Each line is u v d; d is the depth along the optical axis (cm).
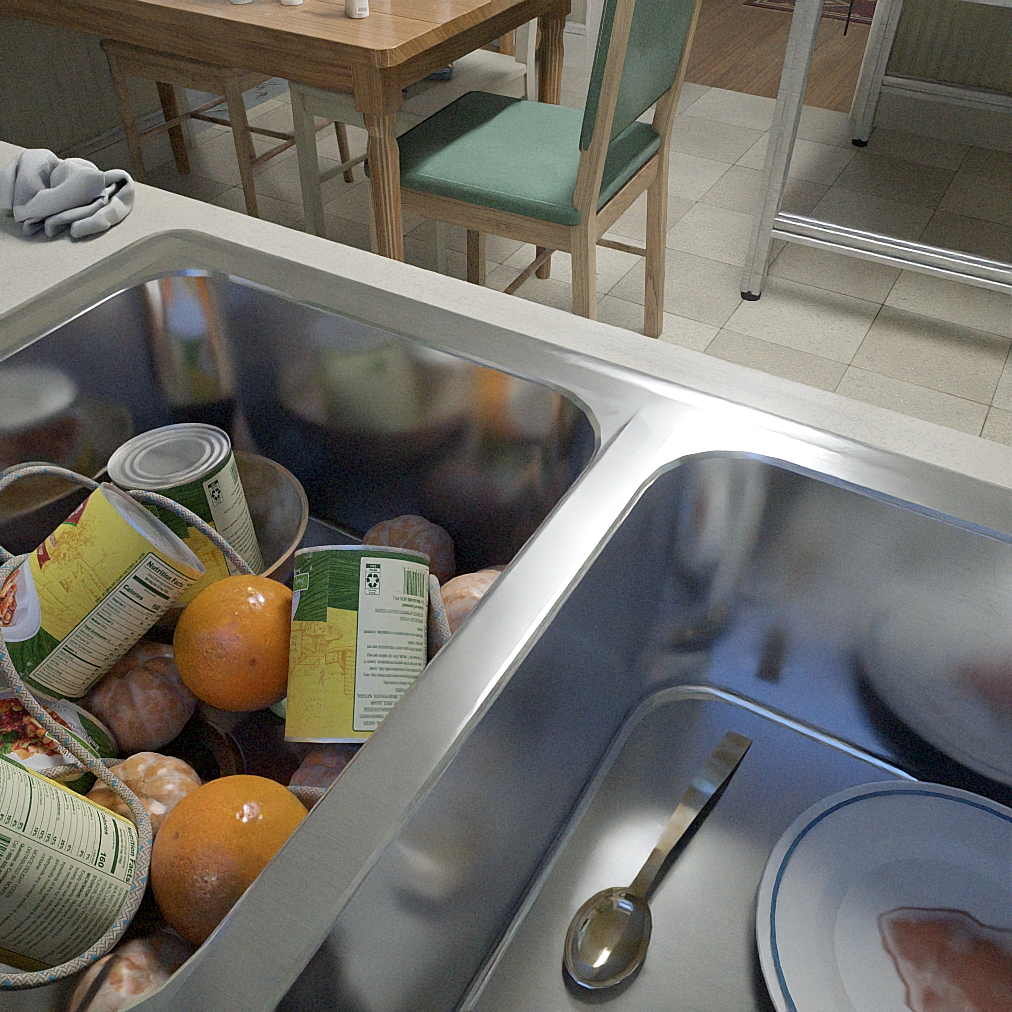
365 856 33.9
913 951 49.0
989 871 52.0
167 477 59.0
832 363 218.2
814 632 55.1
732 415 52.8
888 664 53.6
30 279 63.9
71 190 67.5
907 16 299.9
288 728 50.6
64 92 261.1
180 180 287.9
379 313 60.6
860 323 230.8
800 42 198.4
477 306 61.7
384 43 150.0
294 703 50.4
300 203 276.9
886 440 51.8
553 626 42.8
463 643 41.0
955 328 229.4
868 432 52.3
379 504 68.9
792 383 55.6
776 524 52.3
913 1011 46.8
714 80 353.8
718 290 241.9
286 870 33.5
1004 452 51.1
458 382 58.6
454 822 39.3
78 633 51.1
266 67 169.8
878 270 249.9
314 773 49.8
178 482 57.9
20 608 50.6
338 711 49.0
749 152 305.5
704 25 402.5
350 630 49.8
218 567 62.2
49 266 65.3
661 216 205.7
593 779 56.5
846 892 51.3
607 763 57.5
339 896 32.8
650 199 204.5
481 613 42.2
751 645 58.1
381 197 172.7
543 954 49.3
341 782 36.1
